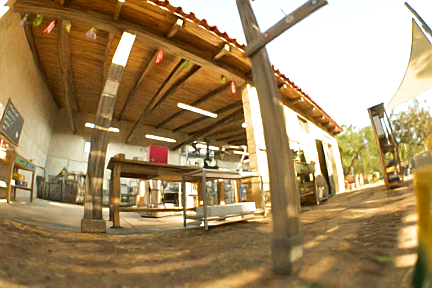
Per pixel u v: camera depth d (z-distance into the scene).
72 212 2.262
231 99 4.939
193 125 7.665
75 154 5.392
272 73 0.870
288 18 0.701
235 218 2.648
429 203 0.148
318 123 6.048
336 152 6.958
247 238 1.254
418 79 2.419
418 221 0.194
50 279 0.301
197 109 4.555
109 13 1.884
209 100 5.074
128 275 0.541
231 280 0.553
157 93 3.852
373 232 0.692
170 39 2.458
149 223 2.155
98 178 1.408
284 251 0.576
